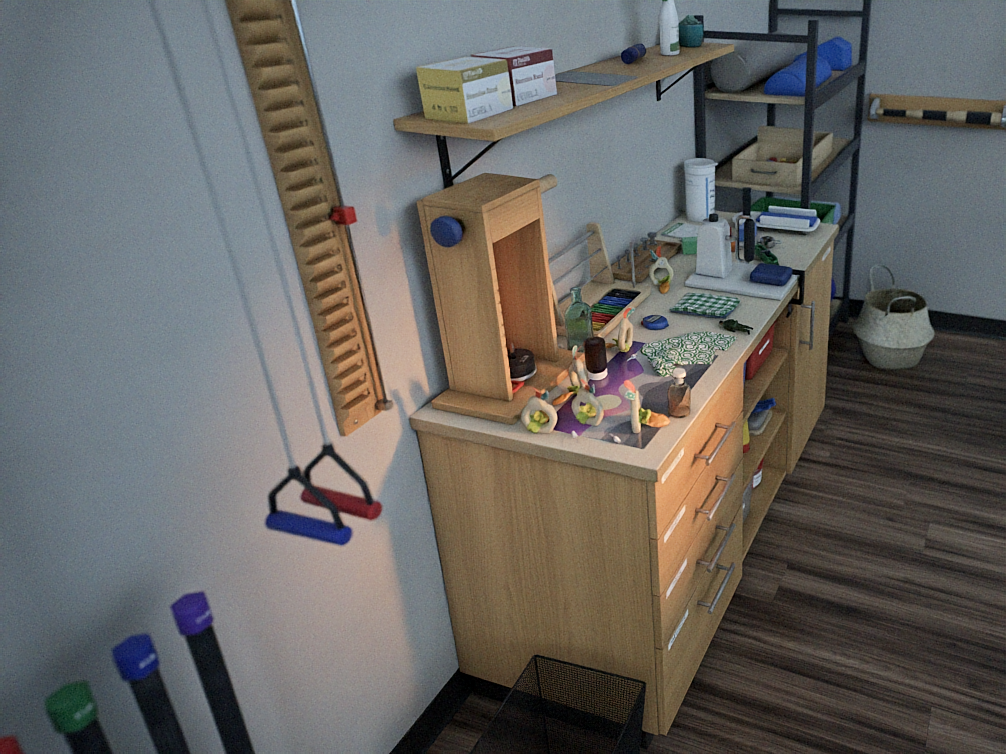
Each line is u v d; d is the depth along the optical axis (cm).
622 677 177.4
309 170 136.9
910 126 363.8
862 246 394.7
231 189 128.4
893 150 370.7
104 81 110.1
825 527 267.5
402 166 161.0
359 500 118.9
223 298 129.8
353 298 152.3
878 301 374.5
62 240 108.3
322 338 147.0
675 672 189.3
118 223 114.1
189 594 116.8
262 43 127.6
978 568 251.7
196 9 119.9
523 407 172.7
